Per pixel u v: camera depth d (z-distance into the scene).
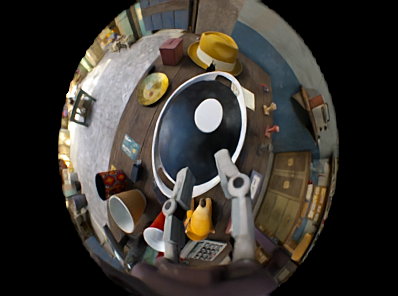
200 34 0.306
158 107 0.258
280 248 0.181
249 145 0.289
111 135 0.971
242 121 0.206
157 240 0.158
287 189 0.741
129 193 0.179
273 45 0.144
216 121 0.146
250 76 0.315
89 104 0.673
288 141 0.746
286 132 0.664
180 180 0.070
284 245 0.337
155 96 0.255
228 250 0.260
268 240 0.338
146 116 0.251
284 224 0.531
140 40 1.085
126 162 0.235
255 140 0.294
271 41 0.132
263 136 0.301
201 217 0.170
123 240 0.163
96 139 0.894
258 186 0.270
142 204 0.204
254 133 0.295
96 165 0.874
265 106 0.295
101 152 0.916
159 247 0.141
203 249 0.228
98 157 0.895
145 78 0.242
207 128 0.141
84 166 0.753
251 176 0.267
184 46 0.283
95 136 0.888
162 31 1.179
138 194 0.211
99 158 0.901
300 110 0.319
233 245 0.218
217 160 0.066
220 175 0.053
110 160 0.223
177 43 0.190
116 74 0.989
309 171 0.424
